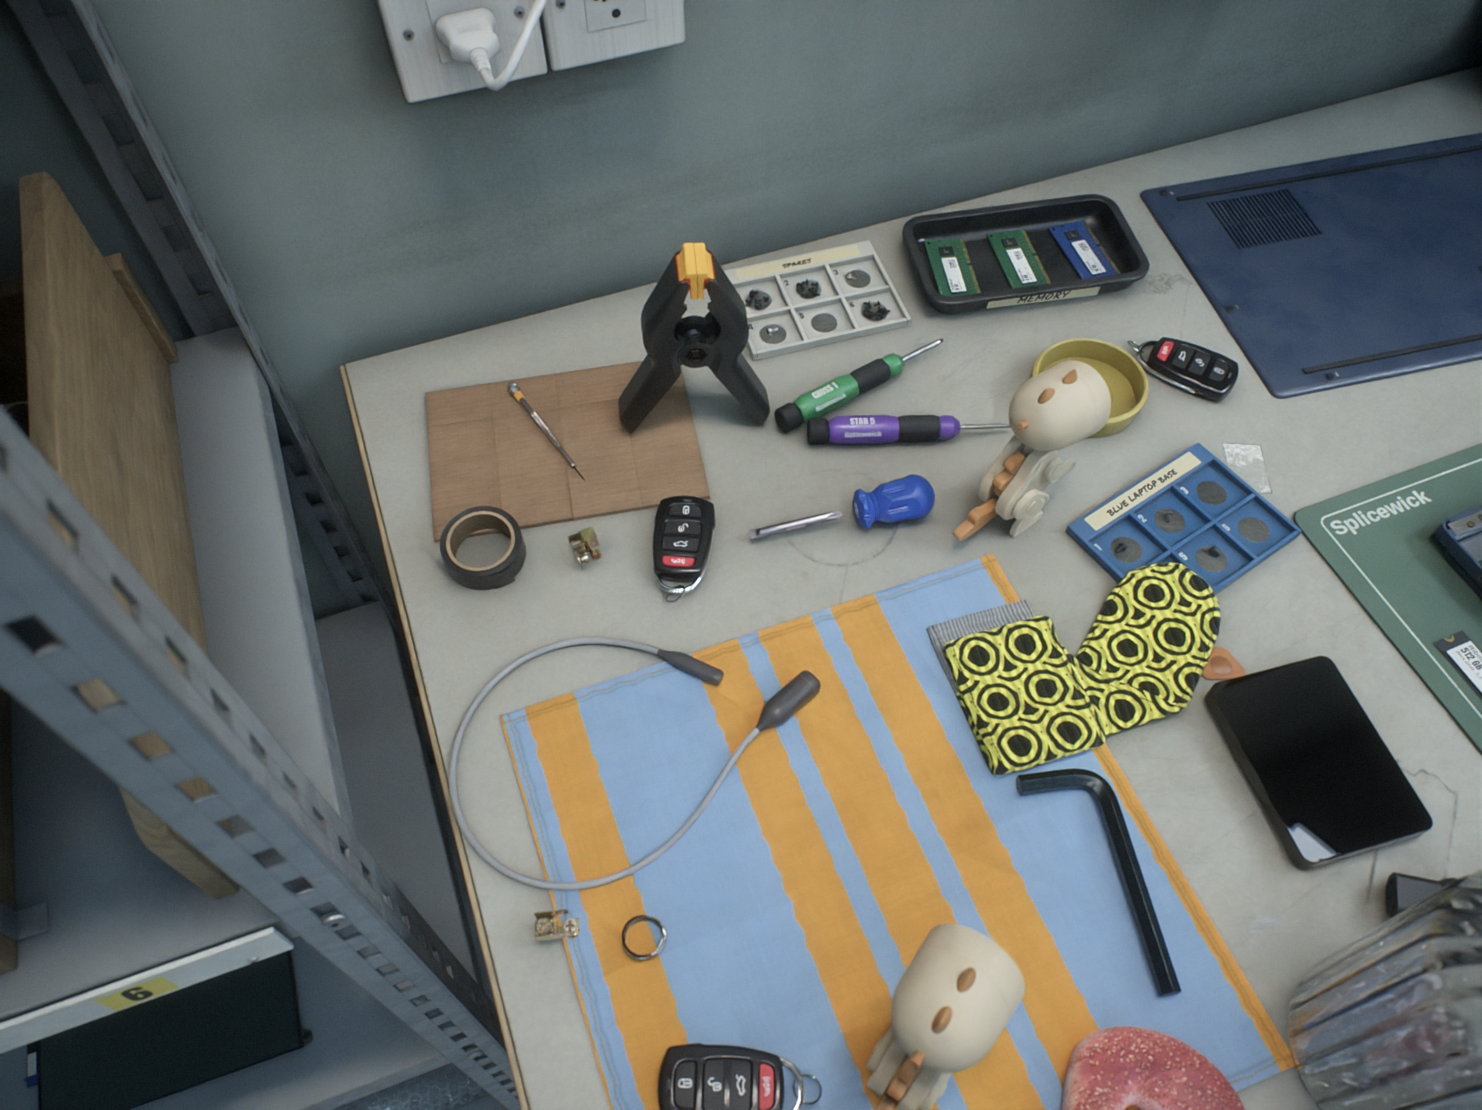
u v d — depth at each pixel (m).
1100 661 0.675
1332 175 0.920
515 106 0.715
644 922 0.594
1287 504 0.743
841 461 0.763
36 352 0.520
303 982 0.857
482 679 0.674
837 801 0.630
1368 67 0.975
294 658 0.614
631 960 0.583
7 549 0.290
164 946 0.530
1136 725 0.650
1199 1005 0.571
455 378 0.805
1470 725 0.654
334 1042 0.833
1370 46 0.955
